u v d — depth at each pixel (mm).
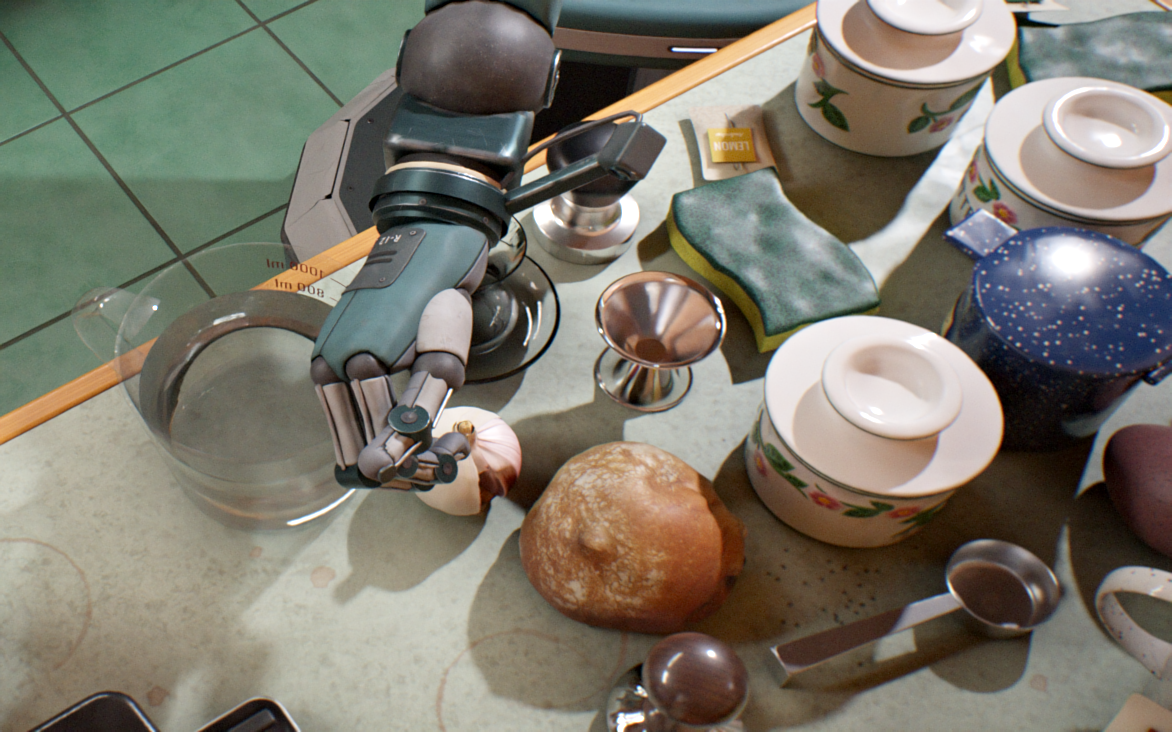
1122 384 728
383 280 682
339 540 793
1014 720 719
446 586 775
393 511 801
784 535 779
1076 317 728
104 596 784
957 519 778
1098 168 790
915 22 843
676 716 649
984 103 937
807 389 731
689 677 648
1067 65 918
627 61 1272
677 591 721
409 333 663
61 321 1933
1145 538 741
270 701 725
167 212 2026
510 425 827
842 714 725
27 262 1992
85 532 806
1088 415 756
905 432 695
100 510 813
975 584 757
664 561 719
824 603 757
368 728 735
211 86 2156
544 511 748
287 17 2227
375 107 1786
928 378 718
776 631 750
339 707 742
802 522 765
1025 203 805
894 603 755
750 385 831
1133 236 804
